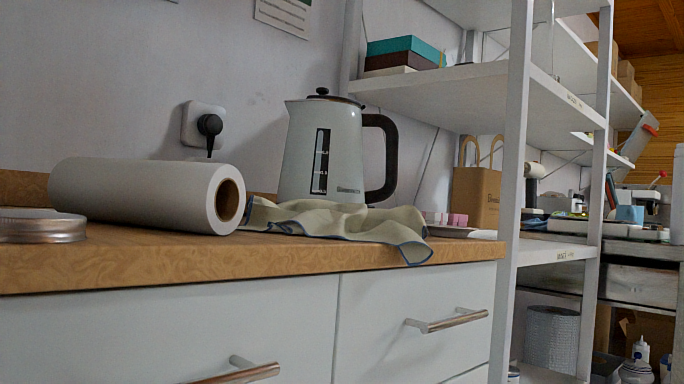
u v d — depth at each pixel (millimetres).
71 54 708
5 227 280
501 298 835
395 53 1096
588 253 1199
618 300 1298
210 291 384
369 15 1221
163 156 827
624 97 2373
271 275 416
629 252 1258
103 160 491
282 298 441
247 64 949
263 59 978
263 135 987
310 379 473
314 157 798
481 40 1685
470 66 906
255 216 622
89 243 314
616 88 2231
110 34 749
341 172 803
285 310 444
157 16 806
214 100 897
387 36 1281
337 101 813
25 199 660
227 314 397
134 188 453
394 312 574
